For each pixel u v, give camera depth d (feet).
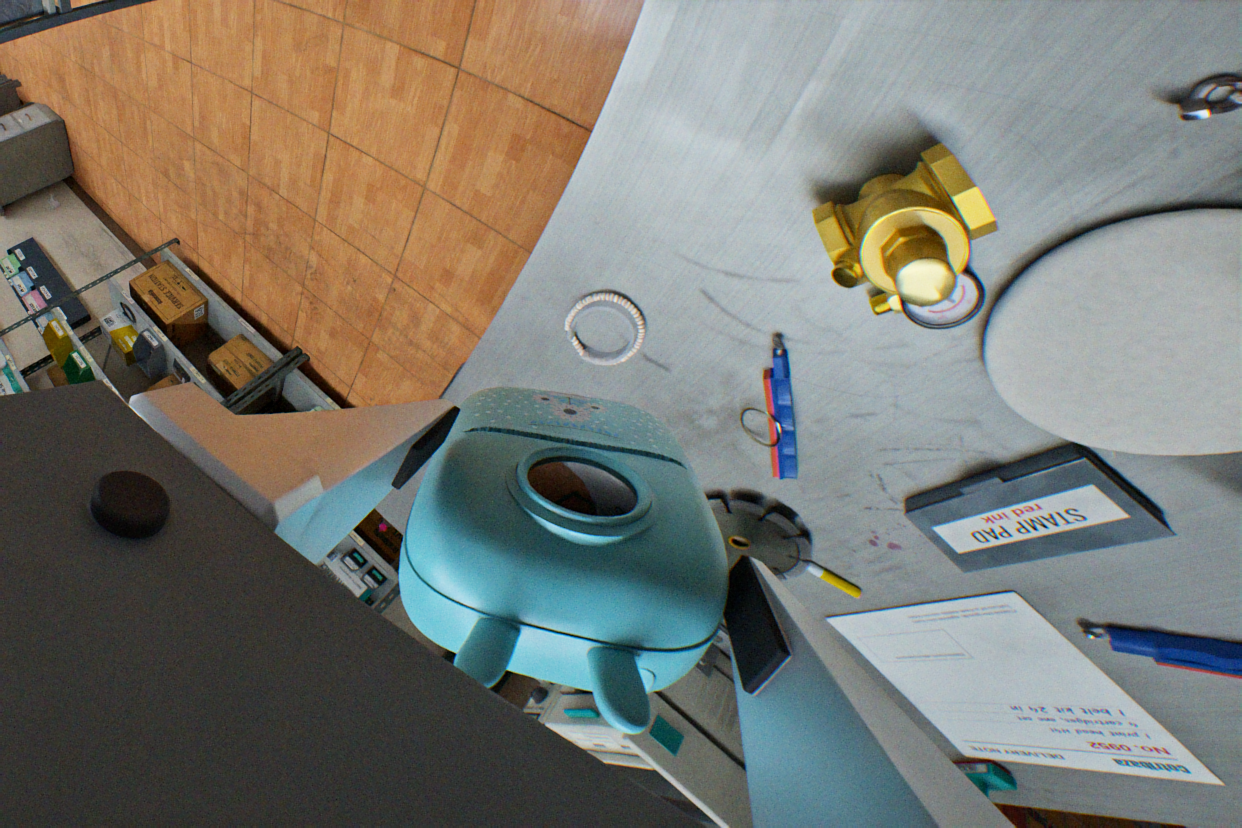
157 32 7.359
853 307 0.557
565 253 1.159
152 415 0.187
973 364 0.365
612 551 0.208
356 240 5.898
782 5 0.526
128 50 8.344
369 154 5.136
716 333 0.850
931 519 0.416
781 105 0.593
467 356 5.132
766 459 0.780
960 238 0.298
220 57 6.428
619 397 1.143
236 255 8.483
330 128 5.434
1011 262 0.300
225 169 7.574
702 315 0.872
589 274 1.117
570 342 1.237
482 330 4.812
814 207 0.591
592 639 0.189
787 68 0.560
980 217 0.286
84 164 12.969
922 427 0.452
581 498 0.247
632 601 0.183
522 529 0.245
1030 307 0.270
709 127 0.736
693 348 0.912
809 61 0.521
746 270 0.752
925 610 0.427
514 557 0.233
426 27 3.898
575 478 0.267
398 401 6.523
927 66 0.354
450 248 4.761
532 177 3.692
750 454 0.818
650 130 0.852
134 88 8.791
